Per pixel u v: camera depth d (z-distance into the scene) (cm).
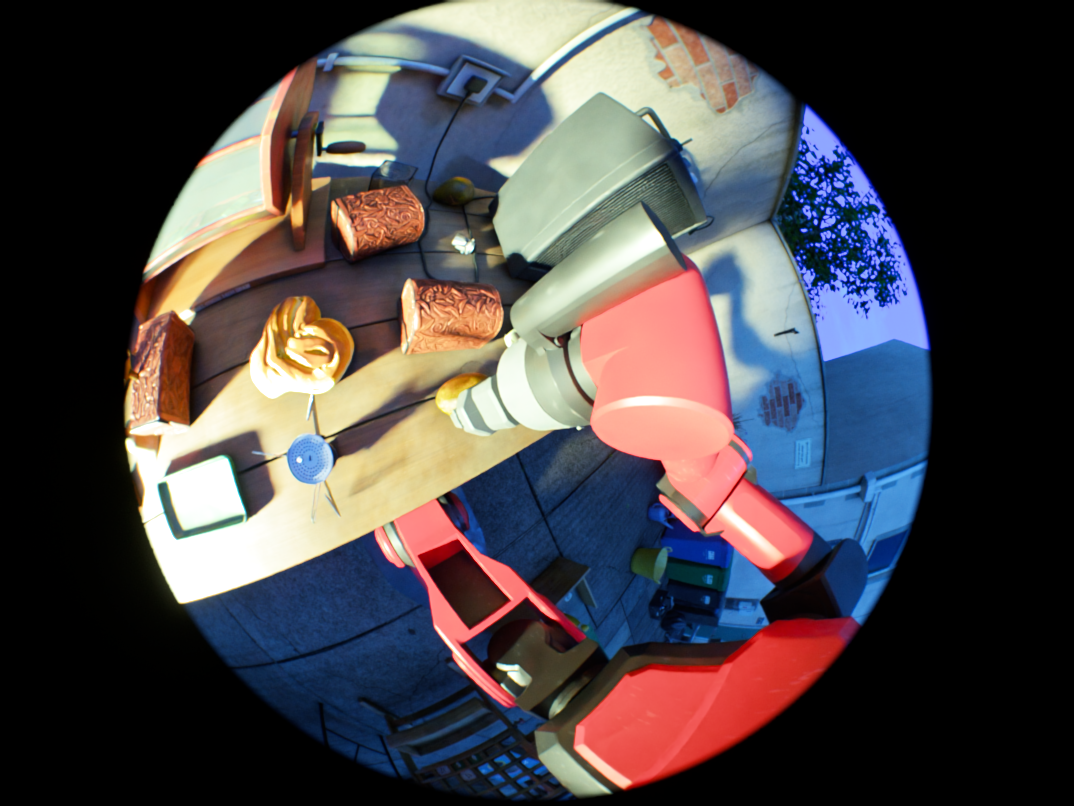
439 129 27.8
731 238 125.4
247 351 15.7
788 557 11.1
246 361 15.7
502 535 110.2
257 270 15.0
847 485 69.6
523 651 19.4
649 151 17.7
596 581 145.1
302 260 20.2
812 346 98.4
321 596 48.4
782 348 123.9
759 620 136.0
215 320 11.1
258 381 15.3
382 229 24.3
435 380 33.7
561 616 25.7
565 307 10.4
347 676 32.3
